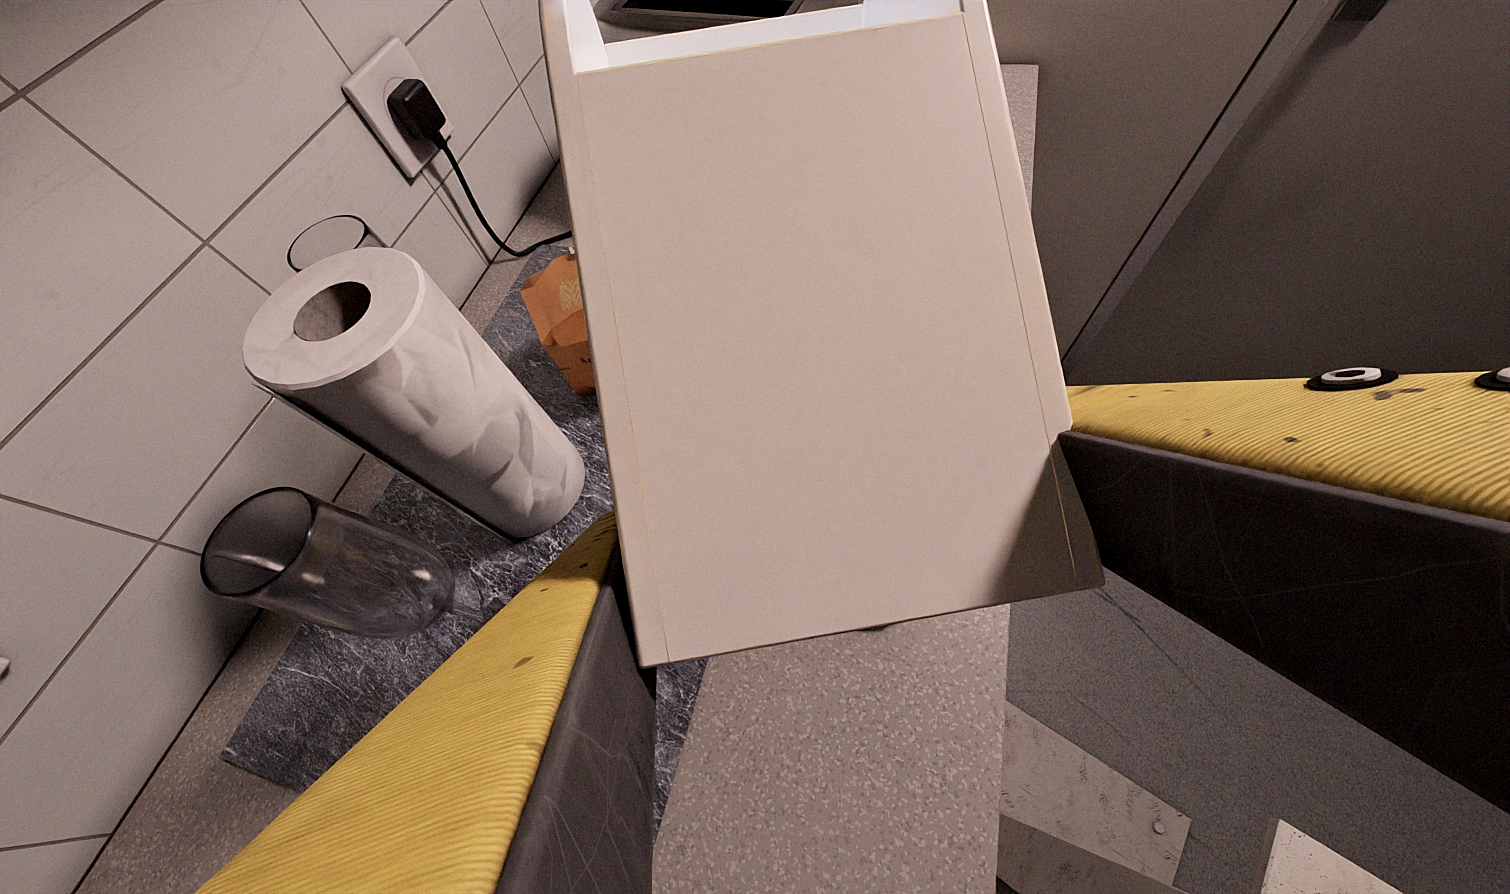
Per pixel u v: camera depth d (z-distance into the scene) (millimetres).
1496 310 876
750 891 329
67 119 309
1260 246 887
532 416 391
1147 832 1013
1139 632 1186
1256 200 828
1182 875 988
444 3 523
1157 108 708
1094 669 1163
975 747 350
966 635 383
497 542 460
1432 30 620
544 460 409
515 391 371
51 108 303
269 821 381
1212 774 1052
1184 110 702
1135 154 763
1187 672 1139
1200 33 632
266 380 265
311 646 436
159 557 387
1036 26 667
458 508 420
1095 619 1209
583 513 463
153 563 384
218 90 371
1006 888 1000
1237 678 1123
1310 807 1011
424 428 311
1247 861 986
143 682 391
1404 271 861
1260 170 791
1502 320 887
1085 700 1137
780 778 355
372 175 486
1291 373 1093
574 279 446
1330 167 764
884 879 324
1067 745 1093
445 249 576
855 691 375
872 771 351
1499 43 615
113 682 375
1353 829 989
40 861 355
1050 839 811
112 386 347
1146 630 1186
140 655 387
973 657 376
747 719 374
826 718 369
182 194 363
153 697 399
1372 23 628
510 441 368
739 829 345
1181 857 1000
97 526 352
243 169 393
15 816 340
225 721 419
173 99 350
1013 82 686
